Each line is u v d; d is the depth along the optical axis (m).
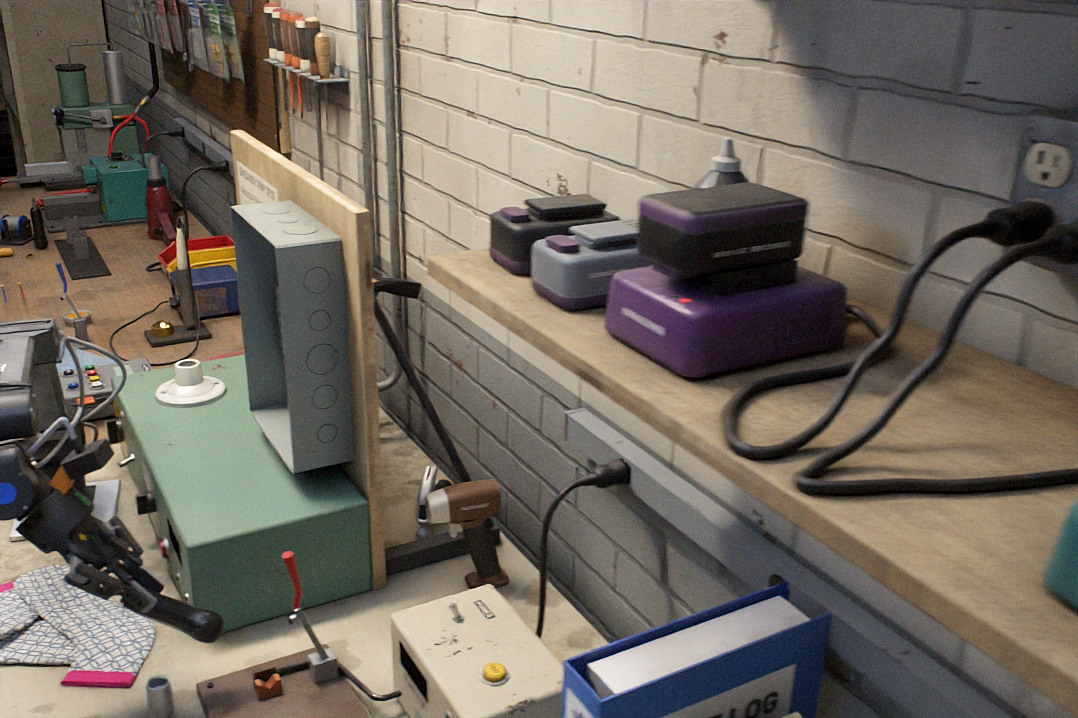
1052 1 0.739
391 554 1.554
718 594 1.227
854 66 0.907
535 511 1.623
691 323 0.752
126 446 1.796
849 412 0.724
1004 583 0.536
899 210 0.891
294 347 1.385
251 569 1.406
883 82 0.883
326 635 1.422
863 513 0.598
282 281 1.345
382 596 1.507
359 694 1.314
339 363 1.426
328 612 1.469
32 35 4.433
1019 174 0.732
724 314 0.758
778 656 0.980
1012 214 0.698
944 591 0.528
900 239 0.896
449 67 1.618
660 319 0.780
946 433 0.696
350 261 1.352
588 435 1.370
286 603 1.452
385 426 2.019
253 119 2.575
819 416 0.717
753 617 1.005
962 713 0.886
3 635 1.371
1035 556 0.560
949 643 0.926
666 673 0.926
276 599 1.442
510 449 1.664
